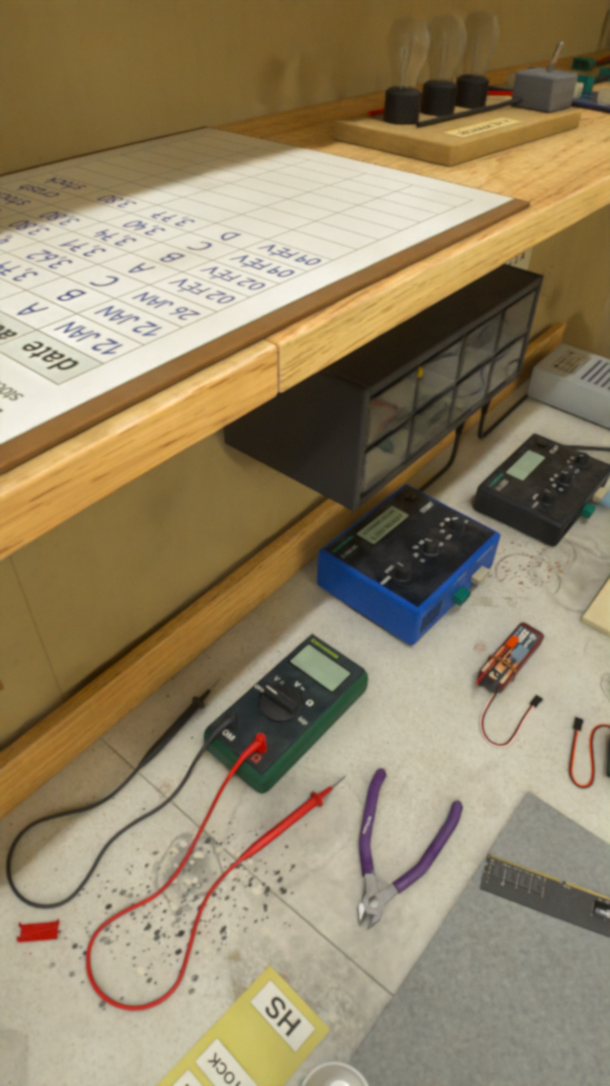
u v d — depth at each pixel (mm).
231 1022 472
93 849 561
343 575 736
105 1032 465
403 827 581
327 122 456
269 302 231
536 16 706
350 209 306
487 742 643
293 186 331
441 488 924
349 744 639
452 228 293
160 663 660
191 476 611
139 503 574
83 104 381
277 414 540
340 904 534
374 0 516
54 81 362
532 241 335
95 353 203
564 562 824
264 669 700
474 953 506
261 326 218
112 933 513
